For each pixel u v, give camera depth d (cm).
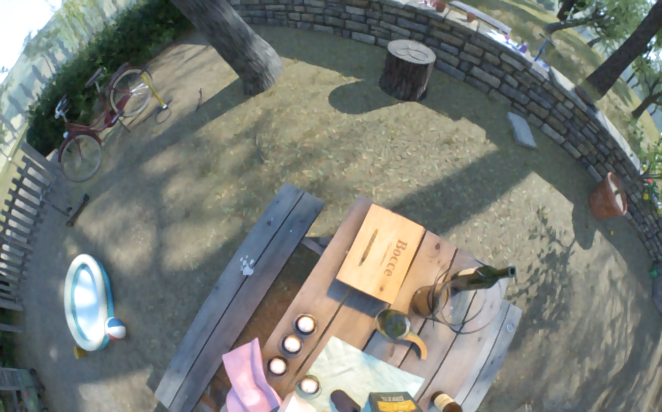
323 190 167.9
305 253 150.3
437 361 60.5
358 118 194.5
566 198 160.4
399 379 58.8
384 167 174.8
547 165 176.4
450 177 170.5
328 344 64.9
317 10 233.0
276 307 136.4
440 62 218.8
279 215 114.4
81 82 174.6
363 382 59.1
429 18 178.7
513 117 192.1
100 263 137.8
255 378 59.3
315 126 186.9
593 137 138.5
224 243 150.1
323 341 65.4
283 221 113.8
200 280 142.4
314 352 63.9
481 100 209.2
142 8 201.5
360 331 66.5
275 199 117.9
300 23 263.8
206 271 145.0
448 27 174.2
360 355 63.1
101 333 103.5
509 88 186.9
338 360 62.6
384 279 64.6
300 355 63.5
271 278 102.2
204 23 111.9
